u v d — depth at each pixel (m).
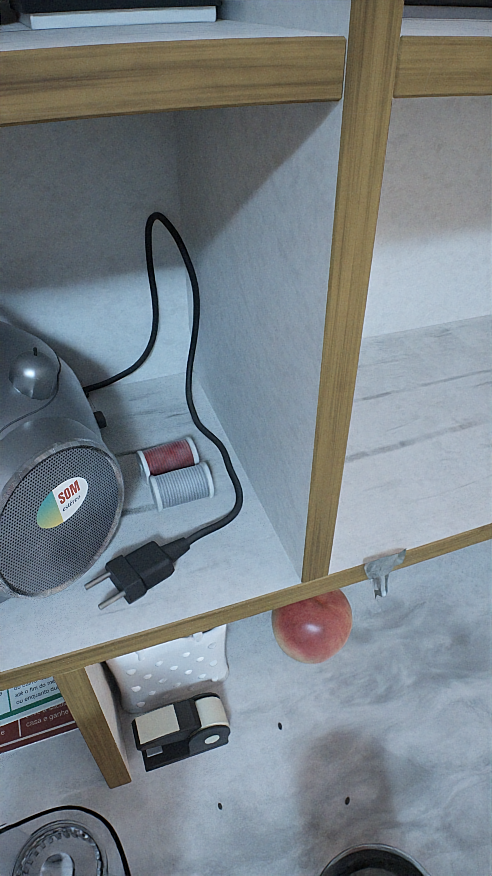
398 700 0.538
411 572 0.655
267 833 0.452
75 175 0.424
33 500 0.308
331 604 0.541
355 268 0.236
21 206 0.424
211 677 0.532
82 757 0.498
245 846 0.444
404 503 0.427
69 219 0.443
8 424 0.309
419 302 0.616
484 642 0.584
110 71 0.164
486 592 0.632
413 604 0.622
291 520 0.362
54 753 0.500
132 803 0.469
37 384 0.322
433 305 0.626
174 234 0.437
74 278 0.473
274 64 0.178
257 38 0.173
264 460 0.391
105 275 0.481
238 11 0.260
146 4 0.239
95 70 0.163
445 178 0.532
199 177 0.390
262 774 0.488
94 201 0.441
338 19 0.183
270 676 0.559
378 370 0.569
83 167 0.423
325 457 0.302
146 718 0.476
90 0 0.231
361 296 0.246
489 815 0.458
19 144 0.398
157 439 0.487
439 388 0.544
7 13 0.348
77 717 0.383
